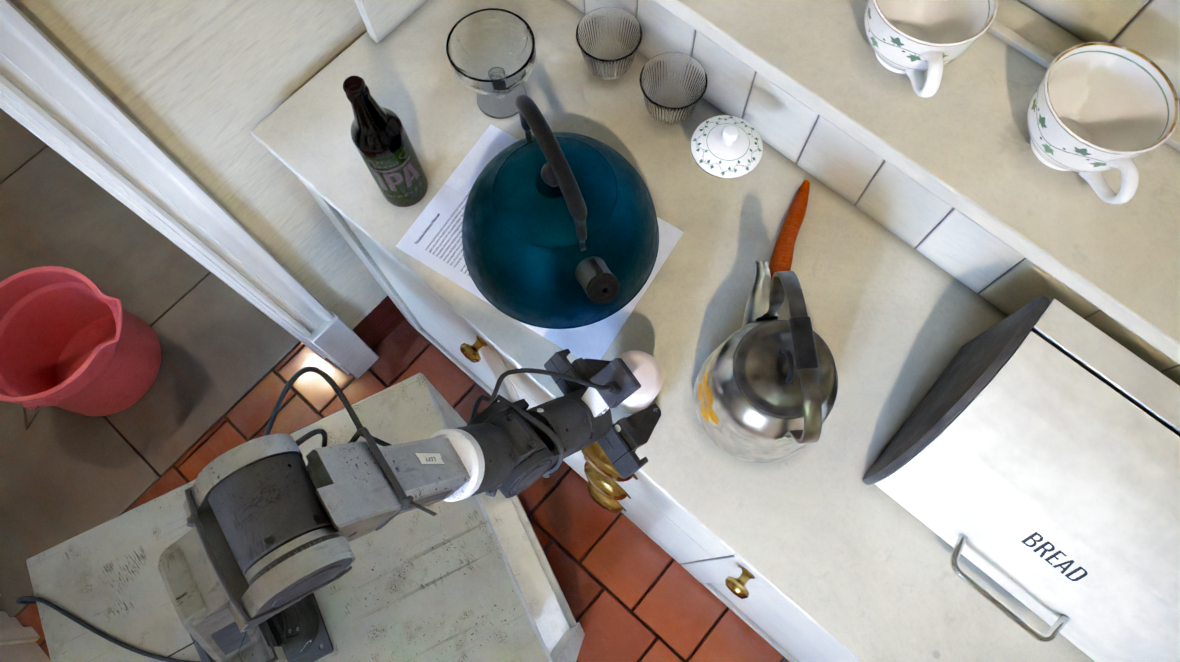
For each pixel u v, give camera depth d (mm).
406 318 1714
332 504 466
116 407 1744
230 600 461
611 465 996
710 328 909
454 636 787
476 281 909
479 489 610
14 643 1555
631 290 898
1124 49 512
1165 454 684
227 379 1803
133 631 791
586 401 756
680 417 874
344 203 967
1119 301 517
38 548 1680
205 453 1746
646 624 1629
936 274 929
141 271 1894
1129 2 543
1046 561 733
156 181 968
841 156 902
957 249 882
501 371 1182
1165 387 699
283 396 663
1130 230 534
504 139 995
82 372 1544
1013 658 789
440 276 933
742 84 930
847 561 822
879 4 570
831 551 825
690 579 1649
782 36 589
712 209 960
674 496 846
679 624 1620
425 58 1037
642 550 1669
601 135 996
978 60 581
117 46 821
